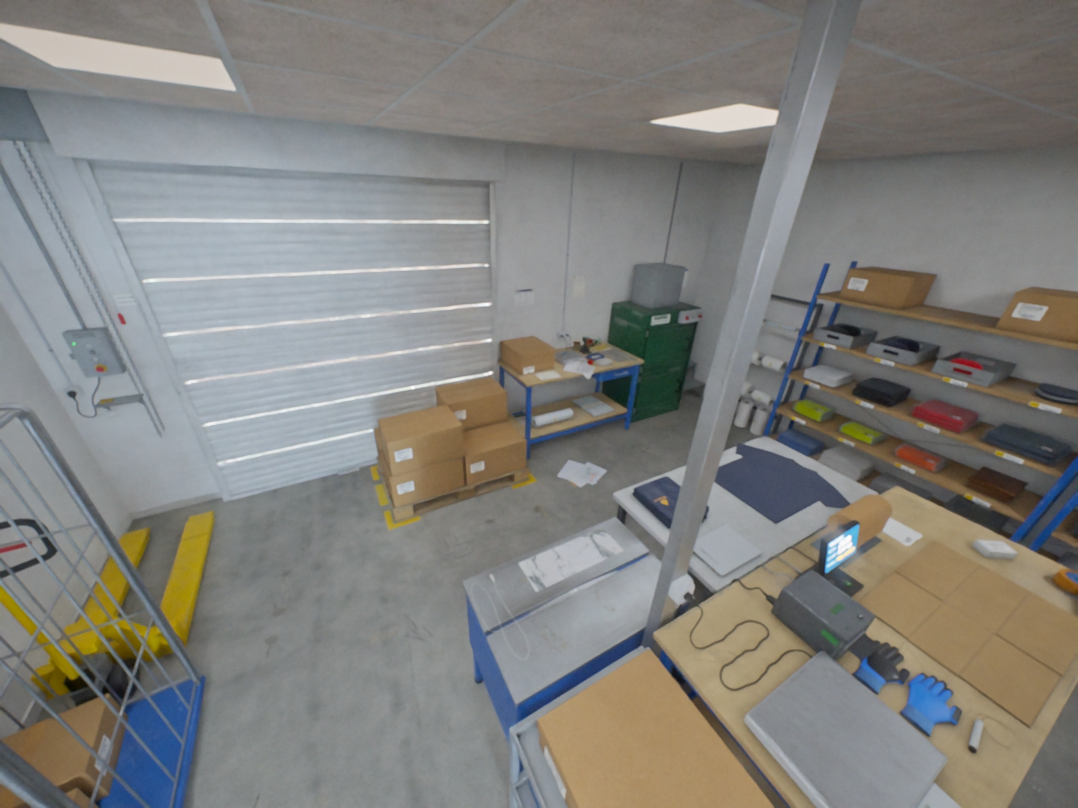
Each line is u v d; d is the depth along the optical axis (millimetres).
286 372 3149
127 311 2601
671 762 1069
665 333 4296
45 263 2349
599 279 4302
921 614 1578
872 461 3803
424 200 3142
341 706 2023
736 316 976
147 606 1669
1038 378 2827
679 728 1138
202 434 3025
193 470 3175
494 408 3629
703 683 1331
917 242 3225
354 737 1911
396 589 2621
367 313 3271
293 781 1767
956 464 3227
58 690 1992
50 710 1116
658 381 4580
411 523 3146
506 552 2917
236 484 3309
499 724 1971
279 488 3473
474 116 2089
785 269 4138
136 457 2958
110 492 2930
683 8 858
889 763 1119
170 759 1697
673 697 1207
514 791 1358
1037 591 1702
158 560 2778
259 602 2515
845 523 1754
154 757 1507
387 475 3119
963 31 944
